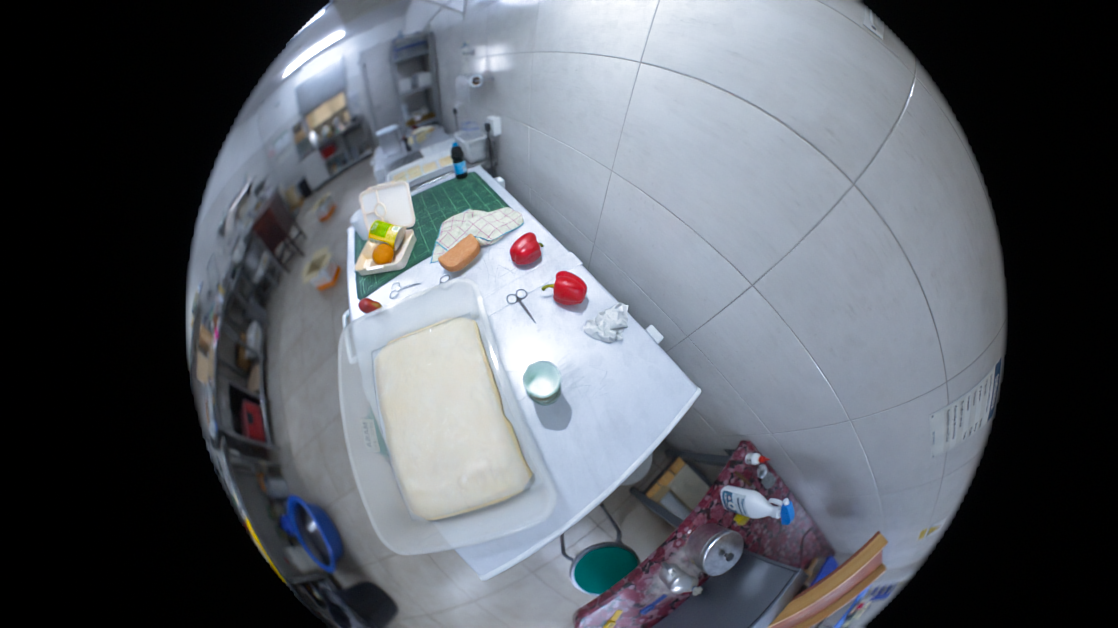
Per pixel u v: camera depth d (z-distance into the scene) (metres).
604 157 0.501
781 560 0.355
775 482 0.541
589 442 0.413
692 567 0.381
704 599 0.267
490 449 0.331
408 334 0.392
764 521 0.462
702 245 0.447
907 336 0.141
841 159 0.149
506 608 0.526
